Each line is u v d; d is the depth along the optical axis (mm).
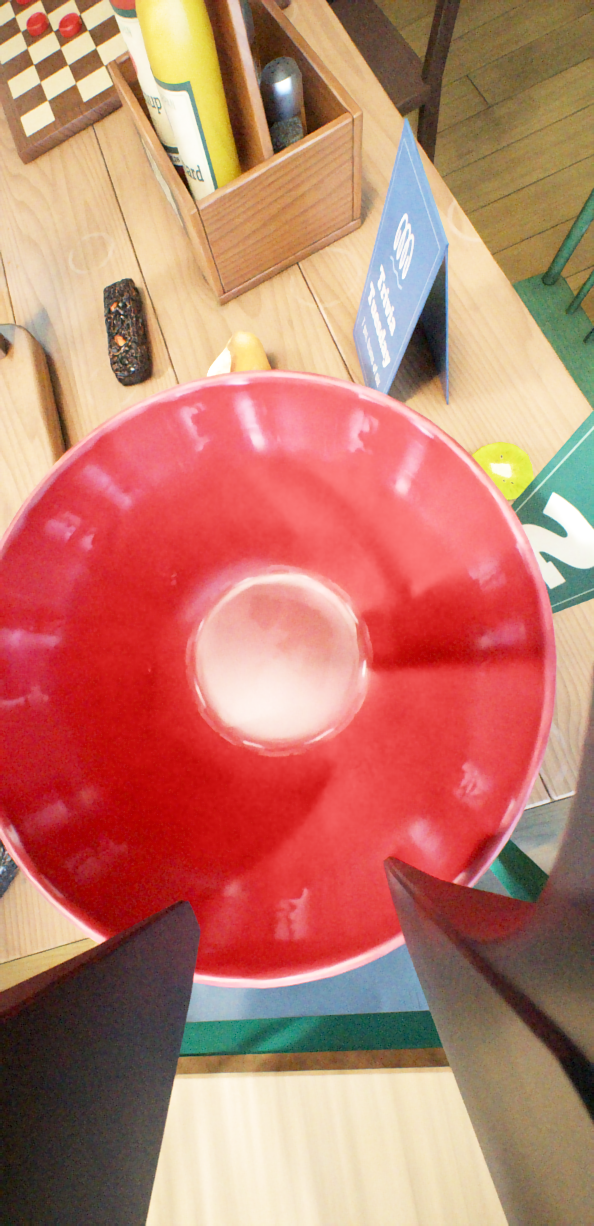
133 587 304
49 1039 57
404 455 212
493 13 1390
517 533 171
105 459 239
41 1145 52
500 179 1253
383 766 254
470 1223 213
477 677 208
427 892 64
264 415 235
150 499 275
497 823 155
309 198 361
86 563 269
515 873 425
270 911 191
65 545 253
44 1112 53
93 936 173
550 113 1265
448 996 57
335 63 455
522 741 163
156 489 272
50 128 512
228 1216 234
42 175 516
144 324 433
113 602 294
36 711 238
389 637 298
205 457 264
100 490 251
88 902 184
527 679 170
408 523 244
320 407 219
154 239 455
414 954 83
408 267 261
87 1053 62
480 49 1370
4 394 414
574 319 646
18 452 395
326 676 318
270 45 392
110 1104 65
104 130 510
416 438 198
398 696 279
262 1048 265
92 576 276
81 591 272
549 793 280
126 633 305
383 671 299
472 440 338
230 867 223
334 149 336
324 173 349
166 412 231
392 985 688
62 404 433
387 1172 224
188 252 441
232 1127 242
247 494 293
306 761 300
